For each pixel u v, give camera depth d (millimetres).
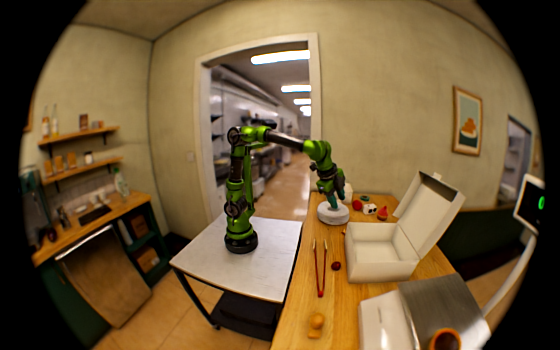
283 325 281
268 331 690
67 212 509
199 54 1065
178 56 1111
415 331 134
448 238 946
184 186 1513
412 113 830
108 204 808
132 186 1301
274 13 829
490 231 727
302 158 7828
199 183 1440
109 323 397
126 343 358
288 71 3042
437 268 339
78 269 329
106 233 624
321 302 344
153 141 1481
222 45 1001
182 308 900
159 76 1226
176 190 1570
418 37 606
